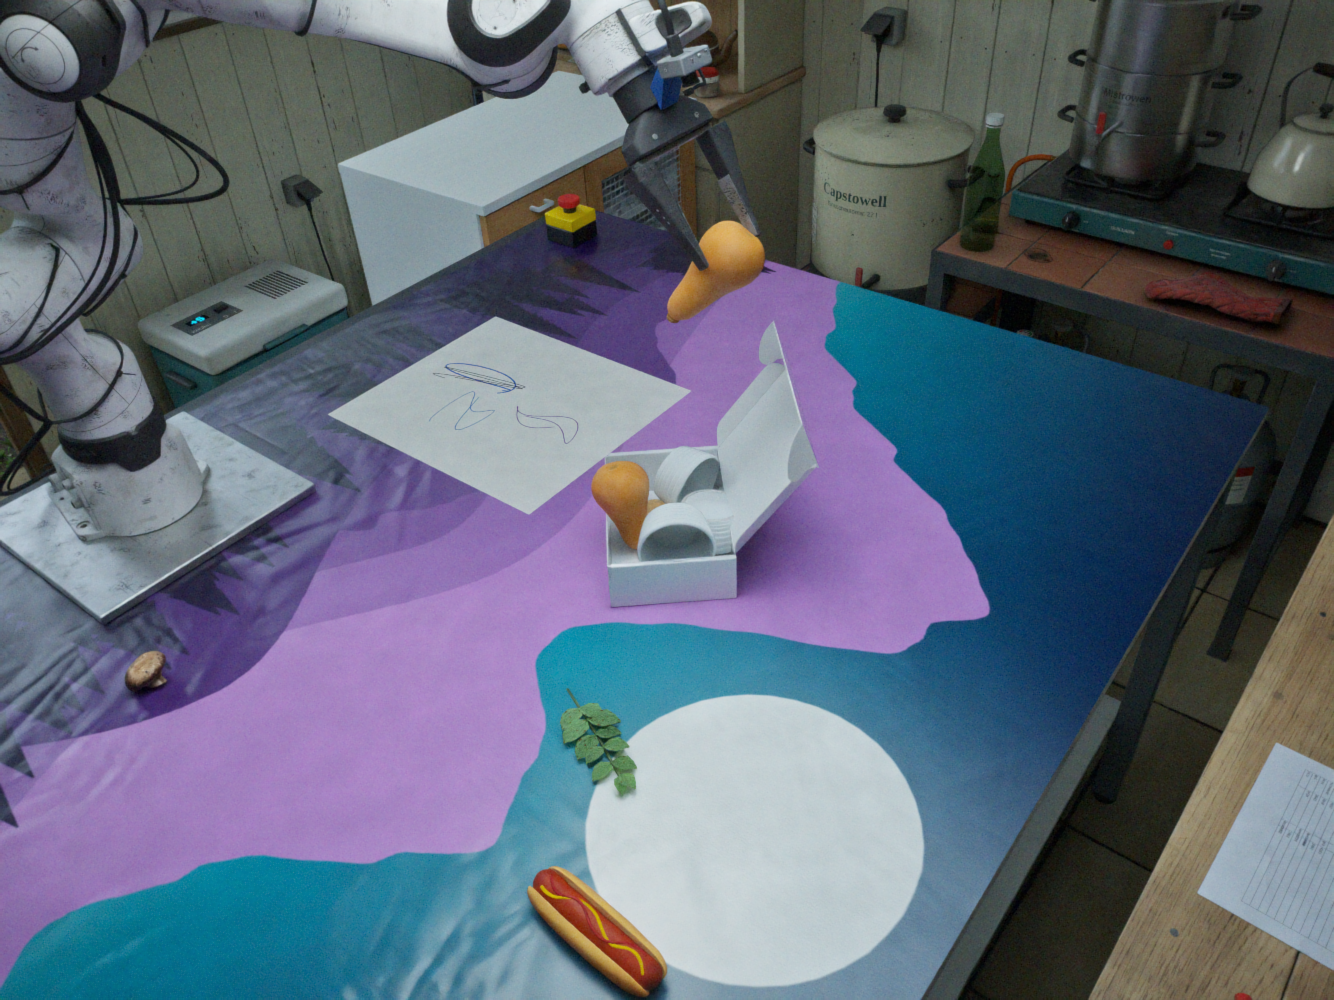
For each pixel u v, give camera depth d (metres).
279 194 3.218
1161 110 2.089
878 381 1.604
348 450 1.521
